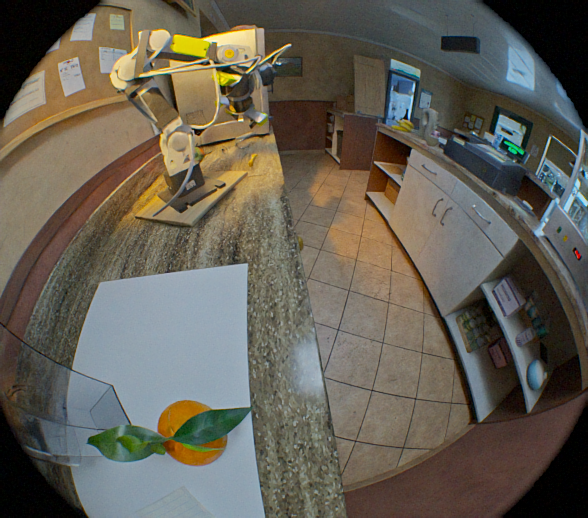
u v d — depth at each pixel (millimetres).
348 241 1578
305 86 2157
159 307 210
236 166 504
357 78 1554
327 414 137
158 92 187
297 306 213
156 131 490
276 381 160
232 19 838
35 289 114
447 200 831
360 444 646
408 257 1449
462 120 2239
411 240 1278
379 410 757
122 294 221
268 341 187
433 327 1033
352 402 808
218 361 171
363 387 856
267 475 98
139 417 117
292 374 164
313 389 154
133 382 142
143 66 124
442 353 905
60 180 158
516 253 496
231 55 202
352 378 896
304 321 201
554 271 222
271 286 231
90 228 259
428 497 188
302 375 163
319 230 1674
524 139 973
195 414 100
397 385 833
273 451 114
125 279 240
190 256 268
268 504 76
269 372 166
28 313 89
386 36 1096
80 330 171
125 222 362
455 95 1853
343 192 2141
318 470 100
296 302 216
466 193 673
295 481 94
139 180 437
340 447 648
